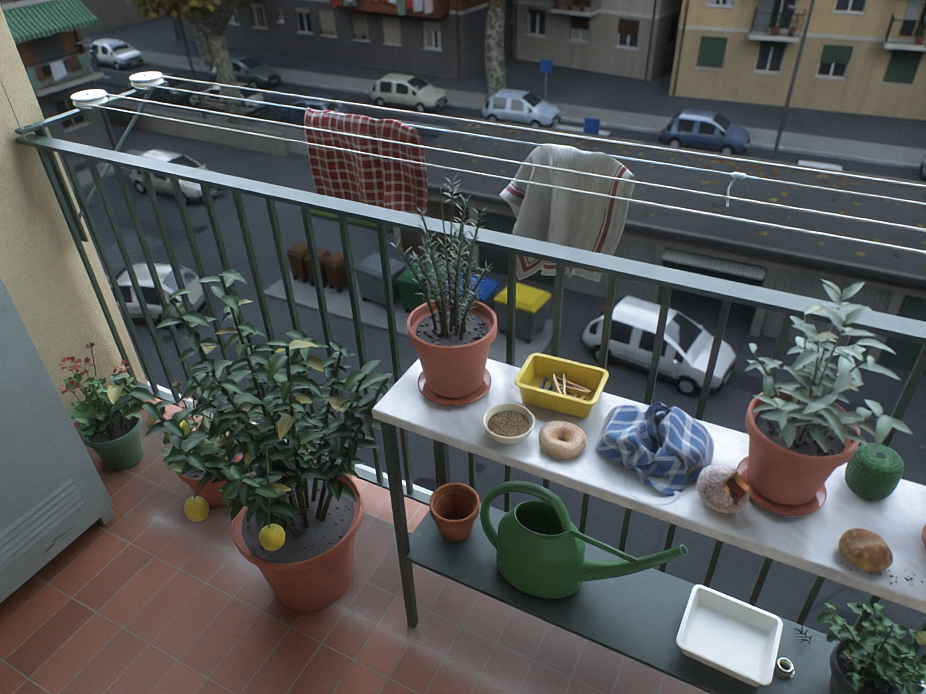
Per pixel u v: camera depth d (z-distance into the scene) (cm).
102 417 213.6
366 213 148.1
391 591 185.9
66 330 222.3
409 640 174.3
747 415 107.2
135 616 181.8
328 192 195.5
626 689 162.9
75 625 180.1
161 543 200.7
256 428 145.2
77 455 188.6
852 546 100.8
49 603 185.6
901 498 111.6
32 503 179.9
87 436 219.5
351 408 151.2
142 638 176.6
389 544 198.3
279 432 136.7
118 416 226.5
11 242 199.3
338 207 150.9
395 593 185.4
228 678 167.5
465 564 157.2
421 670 167.9
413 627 176.8
